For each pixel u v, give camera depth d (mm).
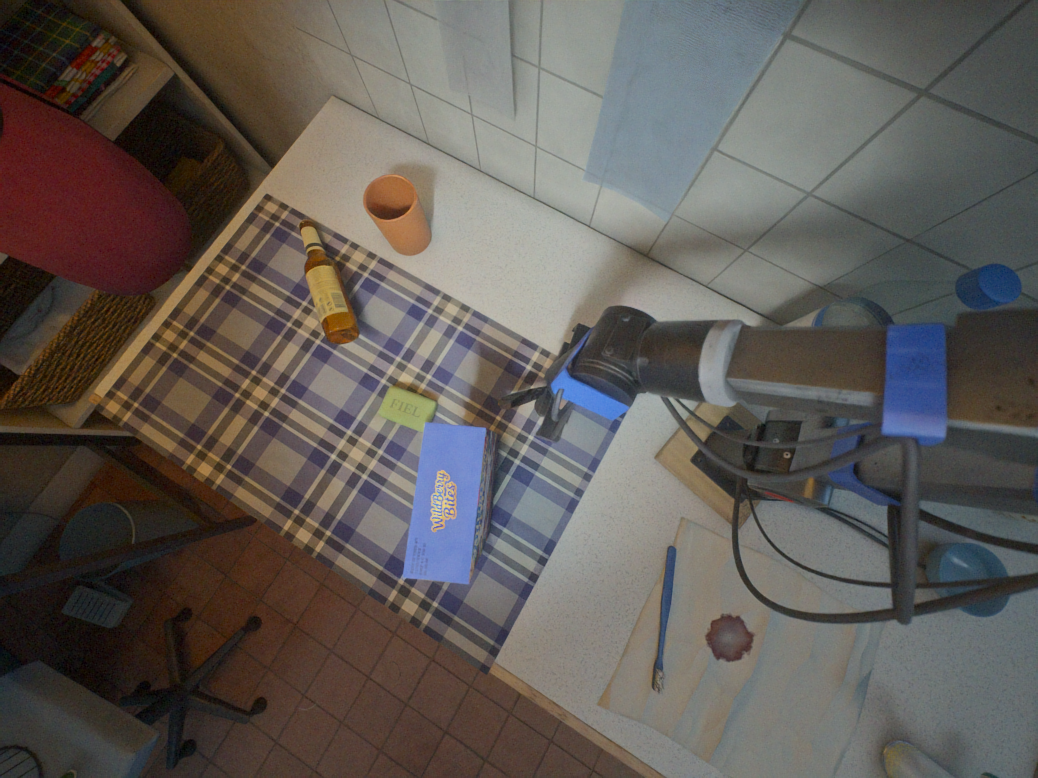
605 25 336
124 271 589
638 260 595
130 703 1201
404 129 639
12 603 1339
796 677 481
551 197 592
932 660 483
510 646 491
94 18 788
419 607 500
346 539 518
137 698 1198
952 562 502
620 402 299
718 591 501
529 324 576
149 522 1182
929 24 238
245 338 575
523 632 494
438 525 330
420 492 336
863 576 503
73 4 782
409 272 595
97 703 877
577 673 484
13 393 858
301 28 551
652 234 545
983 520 515
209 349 572
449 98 518
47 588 1348
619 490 528
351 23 491
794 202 388
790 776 460
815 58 281
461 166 631
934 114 273
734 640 489
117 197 543
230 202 1092
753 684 480
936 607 200
